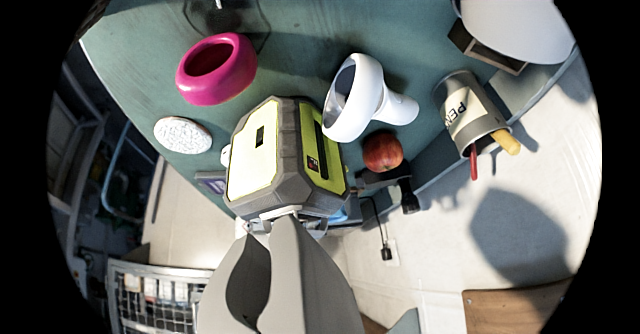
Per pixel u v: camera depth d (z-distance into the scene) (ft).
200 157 1.057
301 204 0.569
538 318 0.377
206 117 0.787
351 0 0.458
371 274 2.351
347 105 0.472
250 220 0.690
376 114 0.644
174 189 3.544
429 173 1.248
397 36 0.568
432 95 0.818
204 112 0.759
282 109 0.637
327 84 0.731
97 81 2.788
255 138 0.669
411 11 0.488
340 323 0.271
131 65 0.476
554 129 0.496
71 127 2.935
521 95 0.589
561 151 0.468
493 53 0.578
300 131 0.615
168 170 3.715
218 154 1.057
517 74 0.569
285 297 0.236
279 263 0.297
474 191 0.959
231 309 0.256
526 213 0.630
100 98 3.204
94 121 3.283
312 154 0.628
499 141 0.554
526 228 0.619
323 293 0.283
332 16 0.498
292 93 0.749
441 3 0.455
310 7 0.467
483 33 0.207
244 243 0.412
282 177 0.520
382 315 1.964
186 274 2.013
